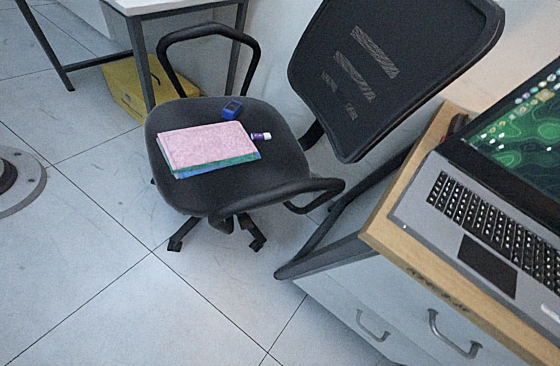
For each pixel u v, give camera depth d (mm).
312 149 1192
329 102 771
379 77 580
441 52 469
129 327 817
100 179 1059
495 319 360
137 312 844
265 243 1105
